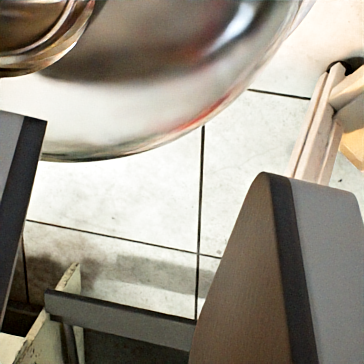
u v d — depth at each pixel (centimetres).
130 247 161.4
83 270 167.6
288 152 141.9
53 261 168.5
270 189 6.4
